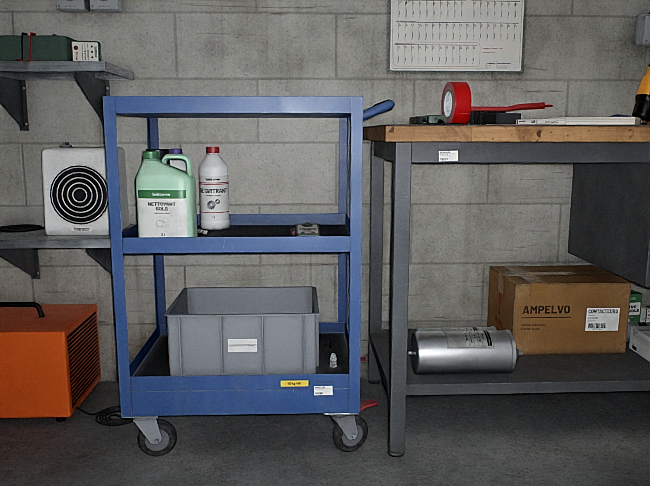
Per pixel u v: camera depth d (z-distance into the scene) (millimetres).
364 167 2057
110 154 1472
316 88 2009
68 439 1738
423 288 2134
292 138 2032
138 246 1514
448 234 2106
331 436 1759
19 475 1552
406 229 1545
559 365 1797
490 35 1995
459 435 1763
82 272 2079
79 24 1948
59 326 1828
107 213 1835
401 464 1609
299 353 1659
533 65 2023
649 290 2167
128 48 1966
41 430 1790
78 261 2073
